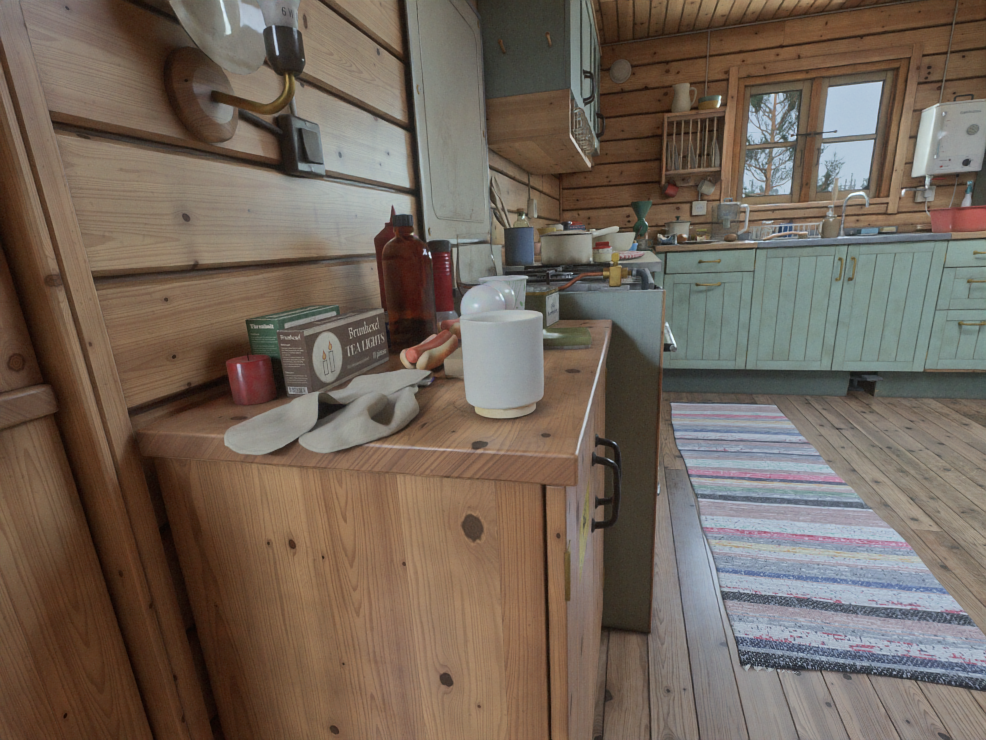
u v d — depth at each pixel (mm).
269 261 743
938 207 3055
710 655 1212
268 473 509
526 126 1706
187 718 603
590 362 707
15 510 459
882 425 2538
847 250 2746
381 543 498
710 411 2842
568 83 1641
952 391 2855
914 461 2139
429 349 697
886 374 2913
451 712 538
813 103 3083
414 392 587
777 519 1756
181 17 531
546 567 472
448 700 534
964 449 2228
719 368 3076
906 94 2935
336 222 901
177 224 587
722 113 3007
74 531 508
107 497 509
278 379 641
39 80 436
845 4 2859
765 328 2954
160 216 566
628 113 3324
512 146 1796
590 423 529
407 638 524
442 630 510
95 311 487
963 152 2788
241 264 692
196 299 614
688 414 2814
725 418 2727
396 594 511
